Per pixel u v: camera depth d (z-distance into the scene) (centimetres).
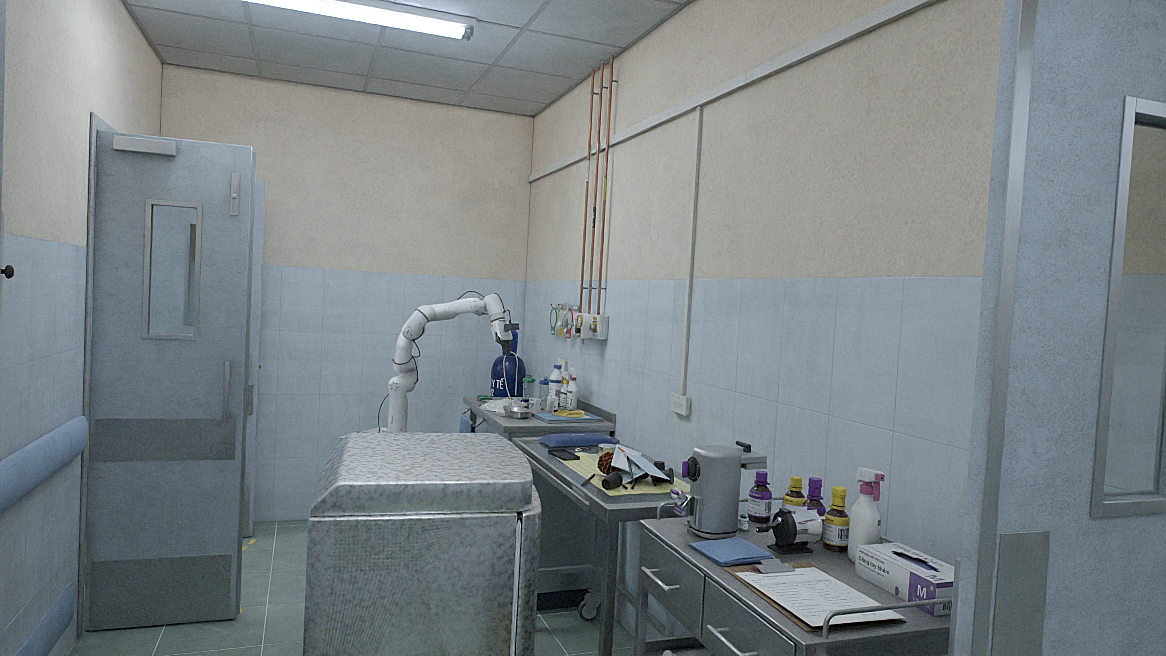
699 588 170.2
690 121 298.7
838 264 212.7
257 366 427.7
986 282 98.7
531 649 215.0
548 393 408.8
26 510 239.5
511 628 212.8
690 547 182.5
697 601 170.9
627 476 259.9
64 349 271.5
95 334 302.3
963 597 100.3
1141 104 101.1
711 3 286.3
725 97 274.1
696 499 190.5
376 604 201.0
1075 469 101.3
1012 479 97.7
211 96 438.2
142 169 304.4
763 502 205.5
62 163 261.9
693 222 291.2
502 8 319.1
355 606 199.6
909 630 141.3
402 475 209.4
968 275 170.9
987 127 167.5
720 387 269.9
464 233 496.1
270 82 449.0
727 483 189.0
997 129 97.9
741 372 257.3
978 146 169.6
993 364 95.3
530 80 423.7
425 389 492.7
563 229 441.7
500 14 326.1
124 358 306.1
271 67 425.5
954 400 173.1
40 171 240.7
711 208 280.7
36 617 252.6
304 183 459.1
